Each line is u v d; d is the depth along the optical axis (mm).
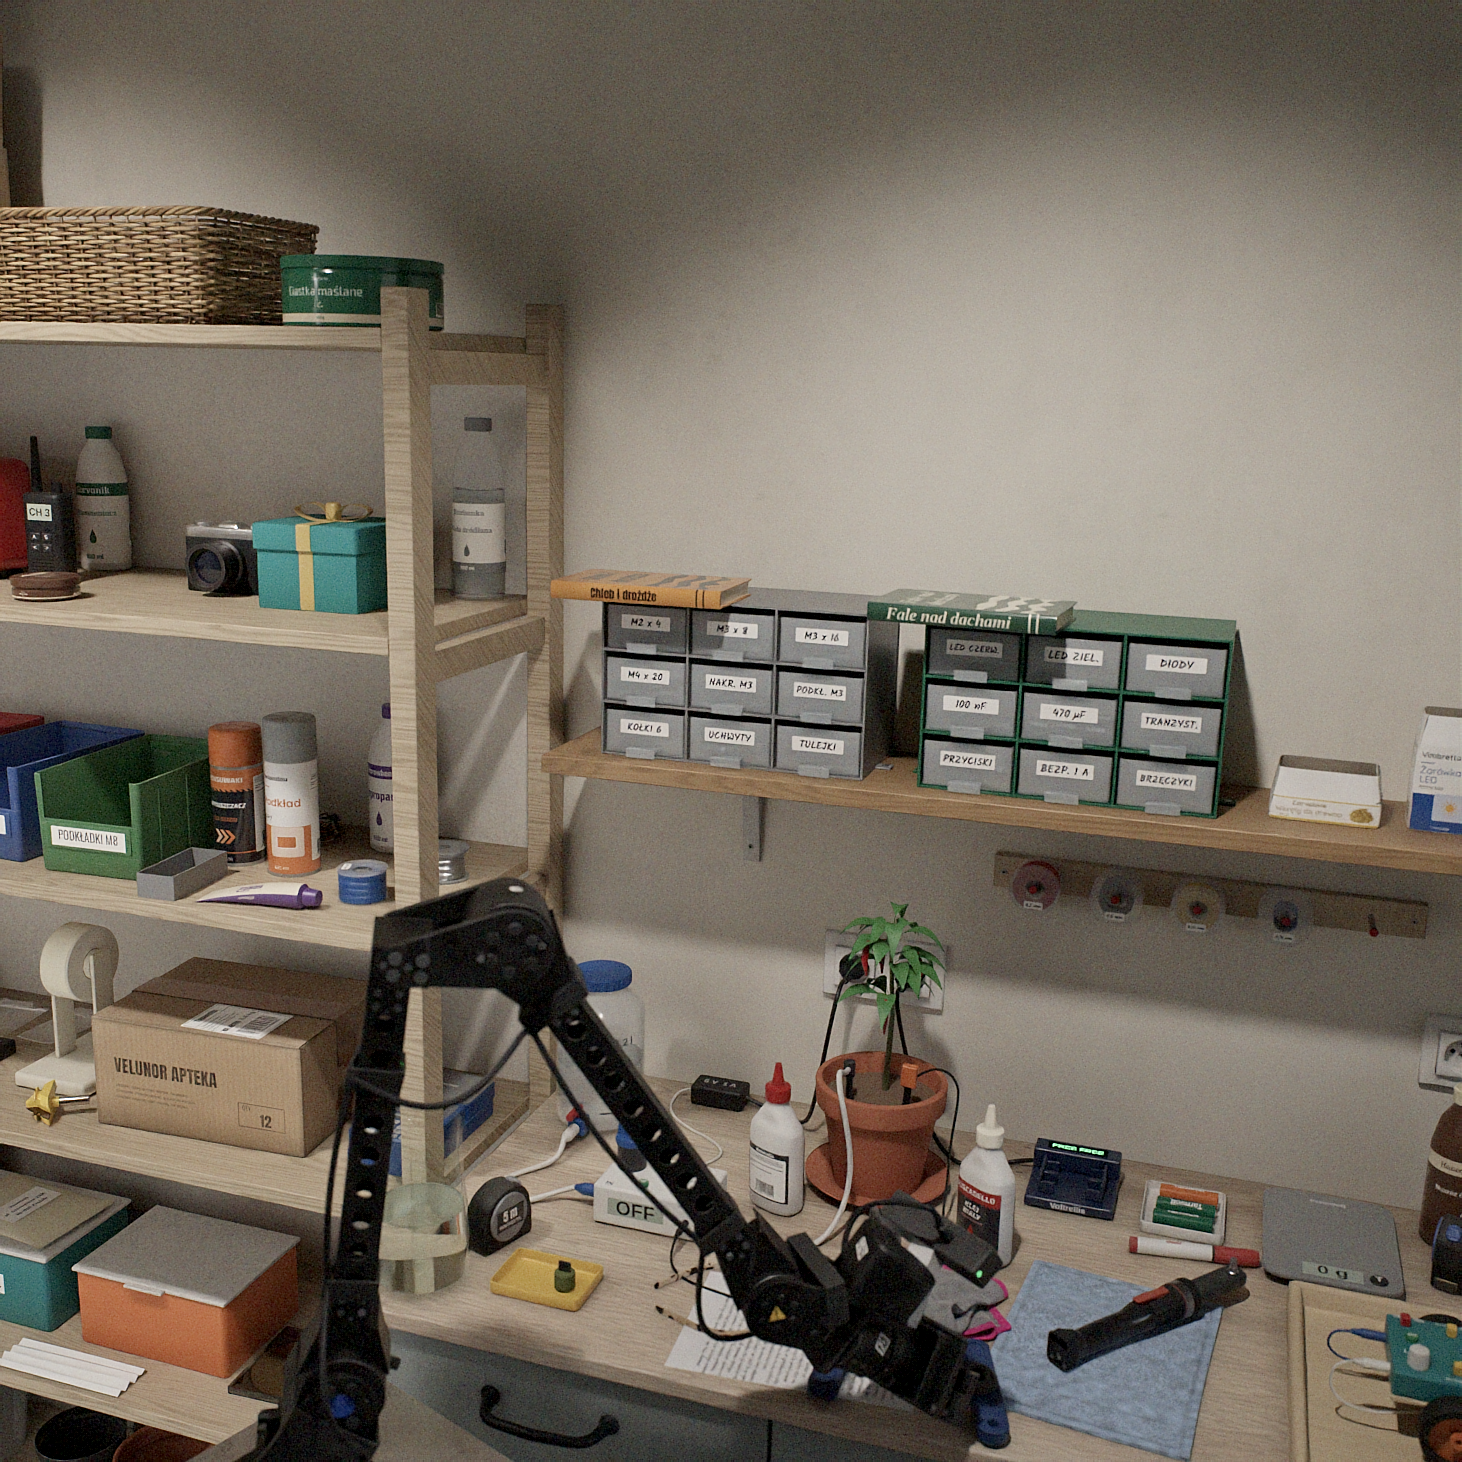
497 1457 1382
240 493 2112
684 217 1842
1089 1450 1378
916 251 1764
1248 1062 1831
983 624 1607
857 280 1792
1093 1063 1893
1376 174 1600
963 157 1727
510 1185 1671
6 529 2001
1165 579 1749
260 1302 2128
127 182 2077
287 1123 1926
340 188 1978
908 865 1918
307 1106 1927
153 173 2061
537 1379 1523
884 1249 1296
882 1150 1752
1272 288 1653
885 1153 1753
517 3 1855
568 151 1872
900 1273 1301
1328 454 1669
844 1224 1737
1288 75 1607
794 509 1872
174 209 1714
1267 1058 1823
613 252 1879
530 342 1886
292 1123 1924
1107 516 1756
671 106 1820
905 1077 1761
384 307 1574
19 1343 2132
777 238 1812
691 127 1818
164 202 2065
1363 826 1604
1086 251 1706
